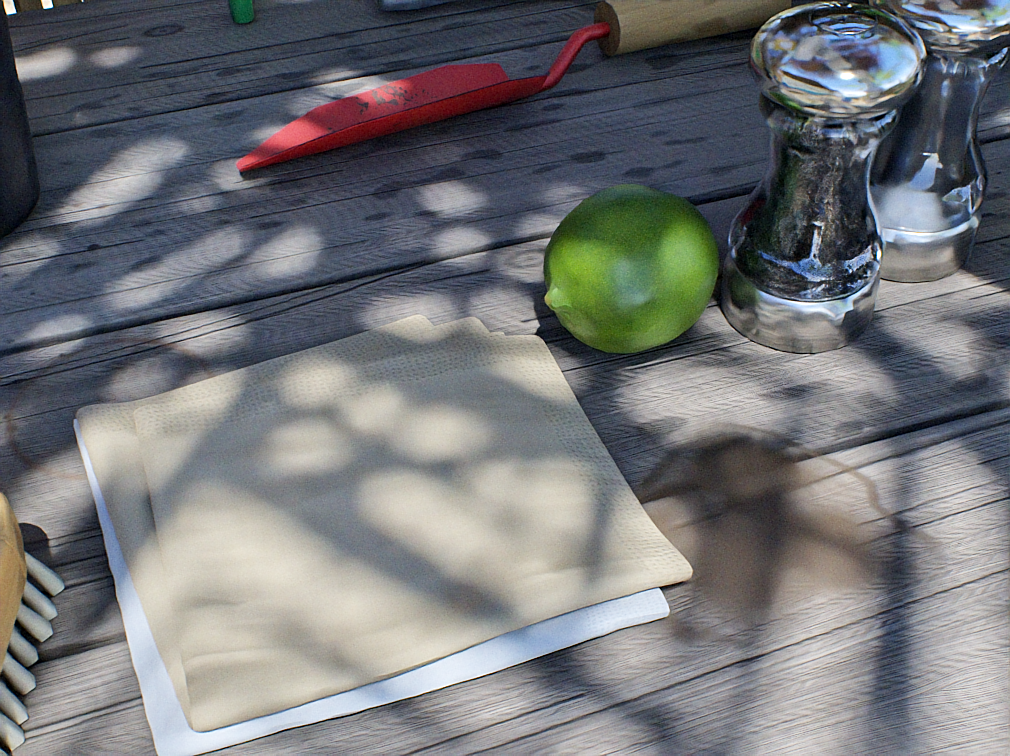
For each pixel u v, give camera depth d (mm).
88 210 578
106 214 575
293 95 649
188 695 362
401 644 377
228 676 367
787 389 478
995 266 529
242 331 512
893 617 399
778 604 403
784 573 412
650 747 368
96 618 408
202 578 404
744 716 374
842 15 426
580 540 412
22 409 482
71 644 403
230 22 712
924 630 395
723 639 395
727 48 672
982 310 508
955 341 495
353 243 554
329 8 721
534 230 557
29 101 654
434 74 648
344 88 653
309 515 425
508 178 587
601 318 460
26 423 476
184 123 632
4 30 525
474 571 404
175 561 408
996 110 619
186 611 394
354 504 429
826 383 479
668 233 458
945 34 448
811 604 403
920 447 453
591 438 456
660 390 479
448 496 431
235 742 366
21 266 548
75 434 471
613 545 409
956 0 446
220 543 416
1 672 380
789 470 445
